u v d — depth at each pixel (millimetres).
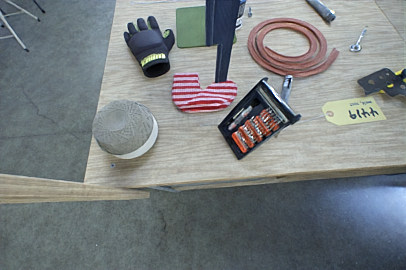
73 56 1684
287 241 1032
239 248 1025
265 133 263
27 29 1855
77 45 1741
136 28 451
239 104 292
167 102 383
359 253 1002
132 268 1004
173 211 1115
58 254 1043
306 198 1121
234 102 377
